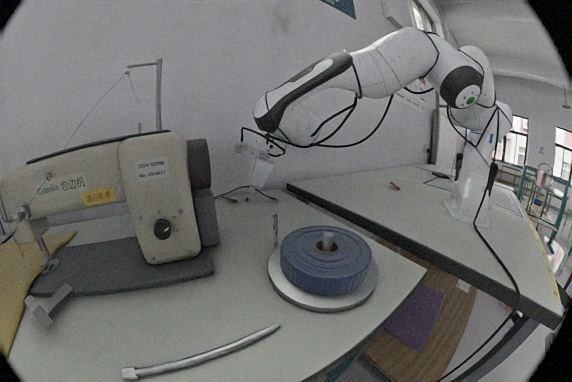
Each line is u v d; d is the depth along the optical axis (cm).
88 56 29.8
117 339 12.9
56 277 16.4
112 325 14.5
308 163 83.2
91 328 12.5
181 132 55.3
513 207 36.8
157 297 21.6
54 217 36.2
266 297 23.8
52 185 14.9
